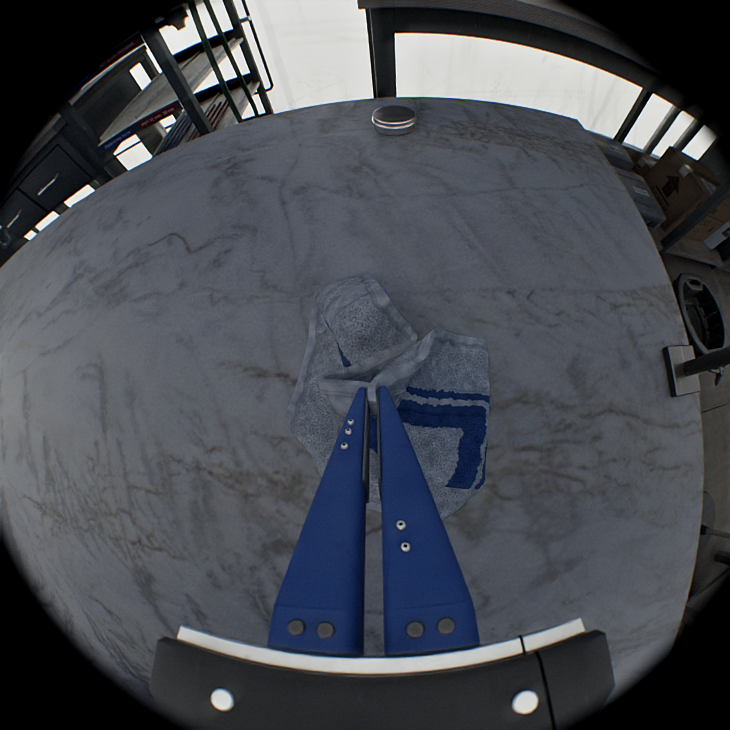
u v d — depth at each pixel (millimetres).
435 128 329
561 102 1015
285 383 256
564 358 243
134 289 301
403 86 1081
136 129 432
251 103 600
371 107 352
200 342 272
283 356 262
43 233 407
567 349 245
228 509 232
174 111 431
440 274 270
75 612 192
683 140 734
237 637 197
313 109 363
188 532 228
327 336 256
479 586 202
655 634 148
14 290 373
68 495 241
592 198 288
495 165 305
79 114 308
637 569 182
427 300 265
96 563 217
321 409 241
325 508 88
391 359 208
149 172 372
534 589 195
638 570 182
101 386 272
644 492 203
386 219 290
